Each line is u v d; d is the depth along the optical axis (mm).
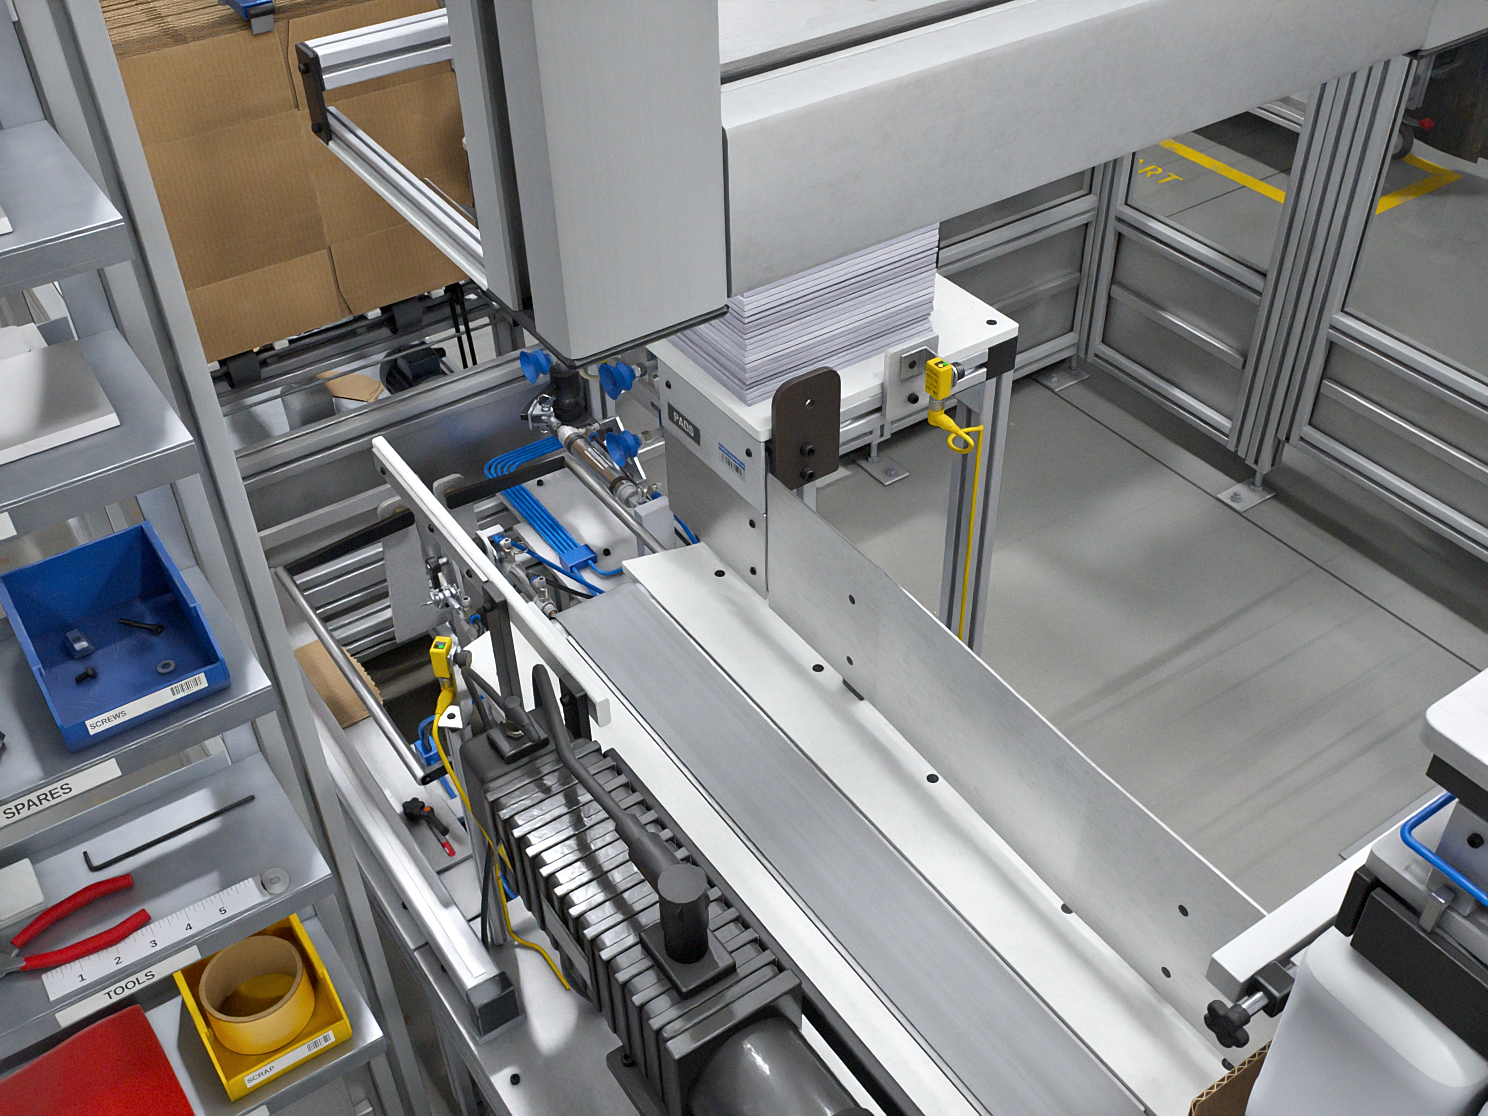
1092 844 1120
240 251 1985
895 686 1304
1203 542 2673
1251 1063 747
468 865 1695
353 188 2030
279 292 2049
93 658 1004
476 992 1493
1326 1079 620
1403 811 2188
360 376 2737
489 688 1196
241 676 993
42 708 973
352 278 2102
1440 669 2418
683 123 325
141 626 1022
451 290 2247
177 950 1068
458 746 1406
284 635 1169
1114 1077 1089
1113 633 2495
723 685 1399
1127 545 2670
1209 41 411
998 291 2814
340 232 2053
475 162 344
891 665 1296
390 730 1601
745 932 1044
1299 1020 622
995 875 1228
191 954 1078
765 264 361
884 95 353
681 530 2151
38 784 924
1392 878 561
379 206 2066
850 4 1337
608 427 2235
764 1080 964
